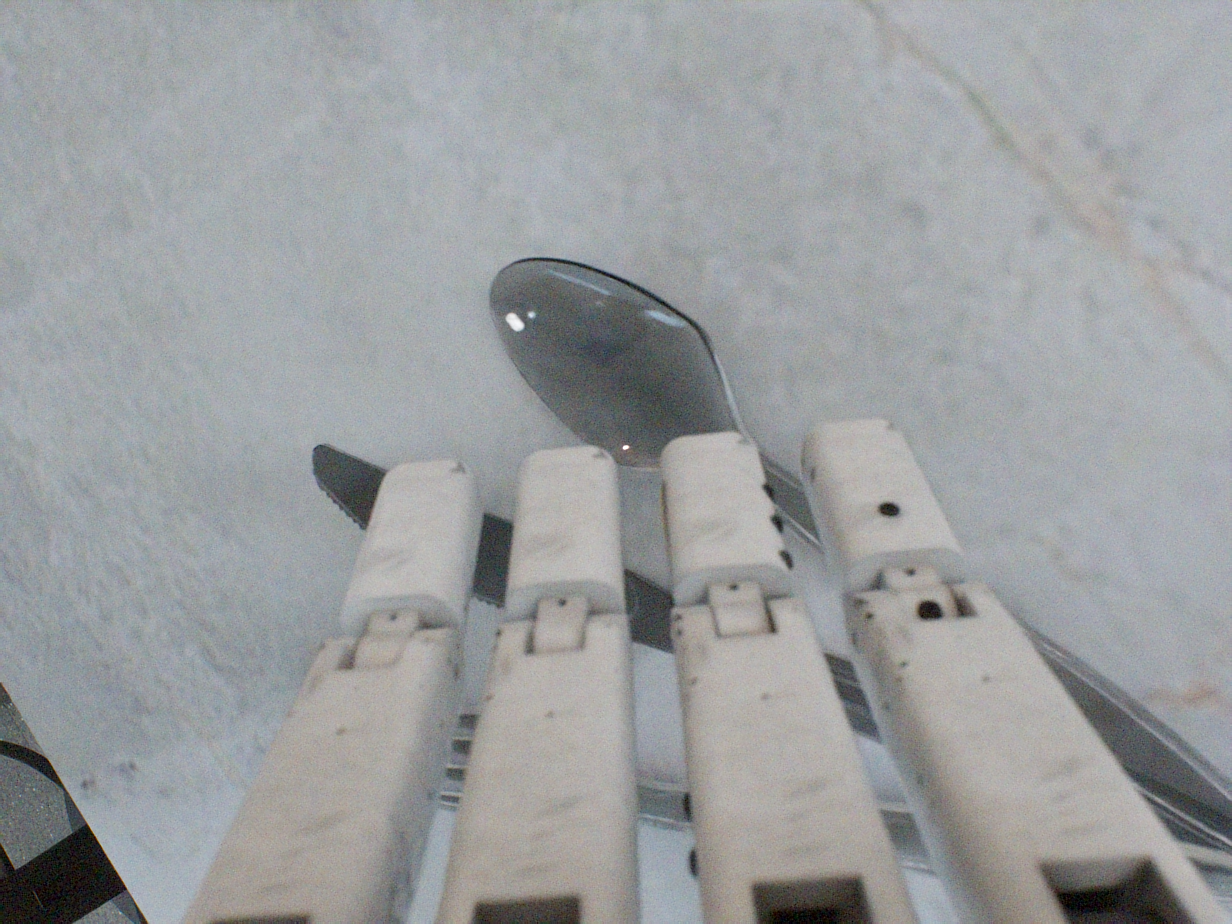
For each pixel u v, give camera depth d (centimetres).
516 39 17.0
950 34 14.4
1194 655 14.4
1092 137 13.9
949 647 8.6
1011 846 6.4
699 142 16.1
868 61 14.9
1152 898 6.3
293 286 19.7
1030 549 15.1
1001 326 14.7
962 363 15.0
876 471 11.4
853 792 7.1
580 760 7.7
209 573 21.9
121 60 20.5
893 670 8.6
